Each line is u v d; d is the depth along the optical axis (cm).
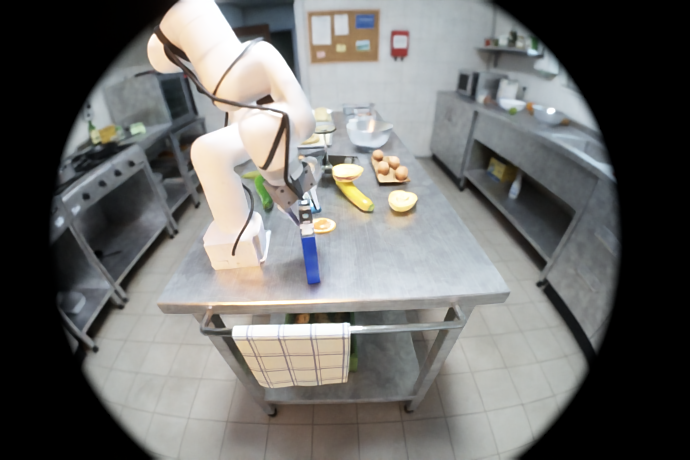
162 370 123.7
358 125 122.9
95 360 124.4
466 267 54.5
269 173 40.7
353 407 109.7
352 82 297.2
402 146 122.1
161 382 118.3
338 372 54.4
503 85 227.8
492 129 202.7
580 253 120.6
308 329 45.5
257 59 33.0
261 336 45.3
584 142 147.0
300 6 244.0
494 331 136.0
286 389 95.5
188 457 91.0
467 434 96.5
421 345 132.8
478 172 253.9
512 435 92.6
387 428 101.8
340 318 115.3
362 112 173.2
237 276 55.1
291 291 51.1
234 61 32.1
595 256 109.9
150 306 158.9
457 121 258.7
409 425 102.1
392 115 322.1
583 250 118.4
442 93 286.4
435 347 71.2
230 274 55.6
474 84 248.2
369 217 72.1
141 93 196.3
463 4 237.7
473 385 113.5
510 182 233.6
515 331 134.6
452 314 59.9
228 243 52.6
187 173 246.3
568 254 129.5
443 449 93.0
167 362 127.6
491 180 238.2
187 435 98.8
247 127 34.8
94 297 139.2
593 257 111.3
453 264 55.4
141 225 204.6
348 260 57.9
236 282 53.6
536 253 186.0
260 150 36.8
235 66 32.4
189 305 49.6
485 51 256.9
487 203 249.1
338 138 136.6
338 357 50.0
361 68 287.3
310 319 120.1
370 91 303.8
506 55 243.3
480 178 242.1
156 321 149.3
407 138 341.0
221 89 33.3
